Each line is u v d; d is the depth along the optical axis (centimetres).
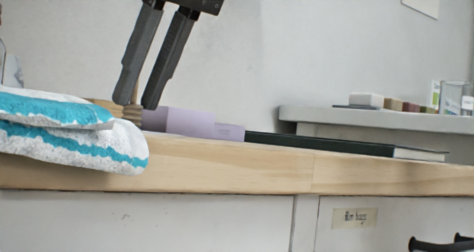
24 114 29.3
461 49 206.7
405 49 180.7
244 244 50.8
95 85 108.4
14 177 32.4
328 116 133.0
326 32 153.6
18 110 29.2
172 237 45.4
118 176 37.1
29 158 33.0
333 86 157.0
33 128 30.7
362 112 128.3
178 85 121.6
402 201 68.3
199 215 47.1
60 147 31.5
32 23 99.3
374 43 169.0
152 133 59.9
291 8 143.8
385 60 173.4
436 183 65.6
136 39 65.1
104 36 109.0
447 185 67.5
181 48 67.7
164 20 118.1
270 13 138.8
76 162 32.5
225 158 43.3
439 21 194.6
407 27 180.8
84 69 106.7
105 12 108.9
